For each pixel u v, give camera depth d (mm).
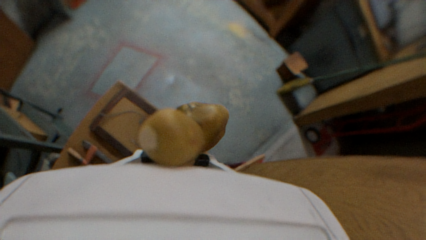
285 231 54
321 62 607
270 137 1181
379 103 343
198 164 99
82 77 671
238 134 1144
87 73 666
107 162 465
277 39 673
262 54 775
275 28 545
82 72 646
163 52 713
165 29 585
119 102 379
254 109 1053
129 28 521
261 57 794
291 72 762
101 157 453
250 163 732
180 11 491
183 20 550
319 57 576
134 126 431
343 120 1117
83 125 394
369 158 273
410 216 136
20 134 262
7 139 180
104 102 374
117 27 490
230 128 1114
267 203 59
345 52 388
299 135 1191
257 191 64
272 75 892
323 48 478
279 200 63
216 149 1180
